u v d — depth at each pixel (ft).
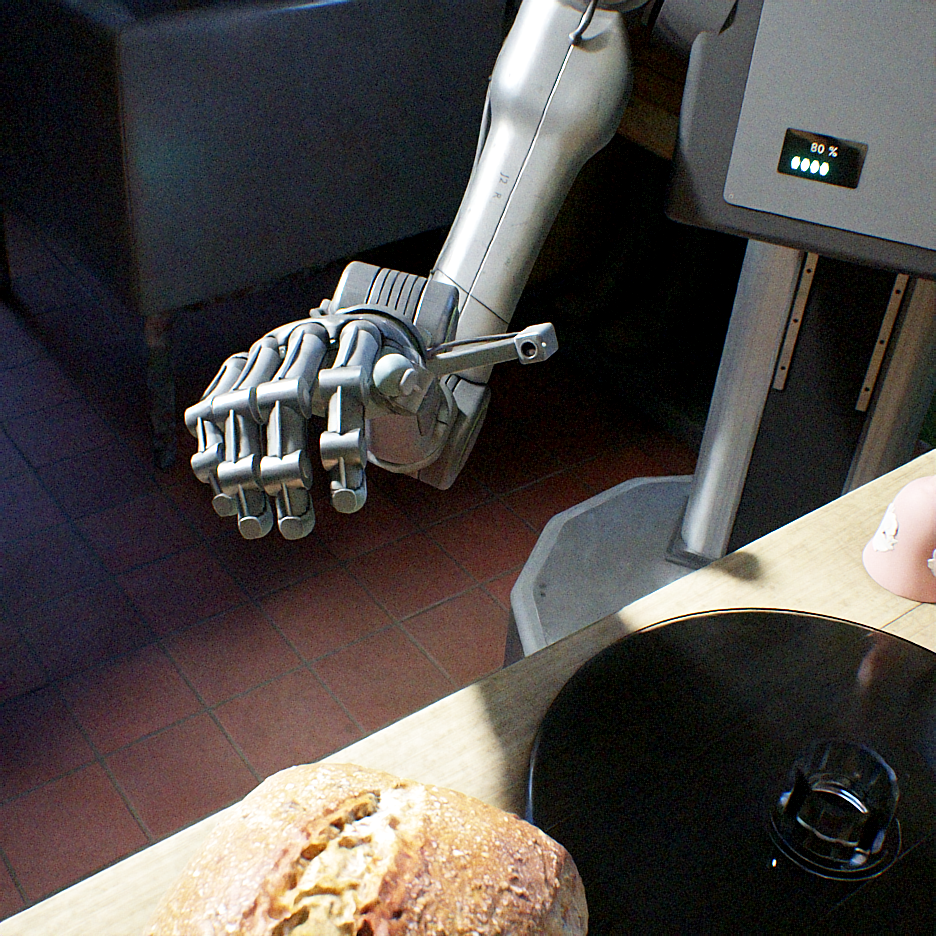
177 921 1.519
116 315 7.966
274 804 1.667
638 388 7.497
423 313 2.518
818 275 4.299
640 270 8.227
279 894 1.498
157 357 6.362
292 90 5.989
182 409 7.213
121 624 5.821
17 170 6.677
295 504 1.777
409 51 6.333
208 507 6.539
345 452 1.770
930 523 2.434
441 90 6.603
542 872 1.658
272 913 1.479
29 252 8.521
